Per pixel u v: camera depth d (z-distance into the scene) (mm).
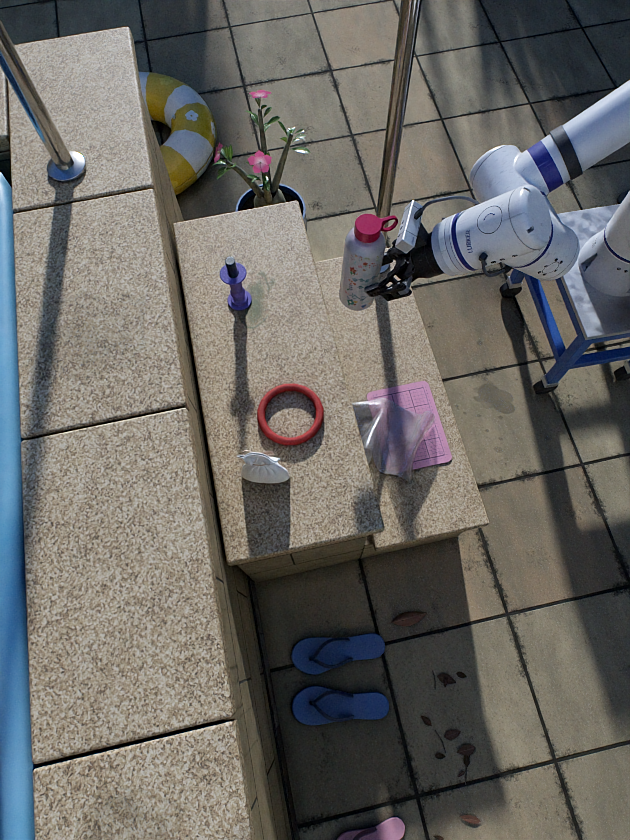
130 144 1220
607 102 946
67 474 958
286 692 1561
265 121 2316
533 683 1558
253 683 1253
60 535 921
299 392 1295
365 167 2220
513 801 1461
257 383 1305
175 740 814
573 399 1856
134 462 963
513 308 1982
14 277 1117
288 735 1523
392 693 1555
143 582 892
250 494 1212
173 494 942
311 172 2216
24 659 864
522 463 1782
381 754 1504
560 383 1877
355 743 1514
